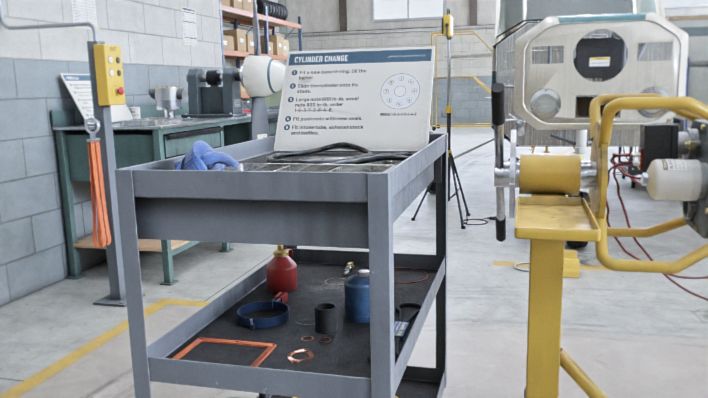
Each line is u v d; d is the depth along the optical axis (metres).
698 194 1.397
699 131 1.471
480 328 2.765
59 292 3.392
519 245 4.154
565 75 3.114
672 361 2.397
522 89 3.177
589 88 3.097
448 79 4.723
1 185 3.174
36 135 3.394
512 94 4.188
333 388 1.126
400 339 1.376
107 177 3.098
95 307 3.144
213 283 3.490
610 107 1.347
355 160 1.464
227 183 1.107
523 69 3.157
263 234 1.145
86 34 3.762
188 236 1.184
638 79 3.034
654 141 1.494
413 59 1.783
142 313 1.197
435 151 1.601
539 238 1.166
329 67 1.840
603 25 3.031
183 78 4.847
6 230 3.212
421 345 2.599
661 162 1.422
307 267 1.956
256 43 4.123
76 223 3.719
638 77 3.033
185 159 1.212
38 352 2.613
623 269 1.393
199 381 1.195
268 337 1.415
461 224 4.672
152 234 1.203
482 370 2.360
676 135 1.480
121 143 3.442
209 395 2.215
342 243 1.109
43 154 3.448
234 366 1.170
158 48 4.506
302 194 1.075
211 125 3.903
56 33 3.520
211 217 1.165
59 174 3.571
